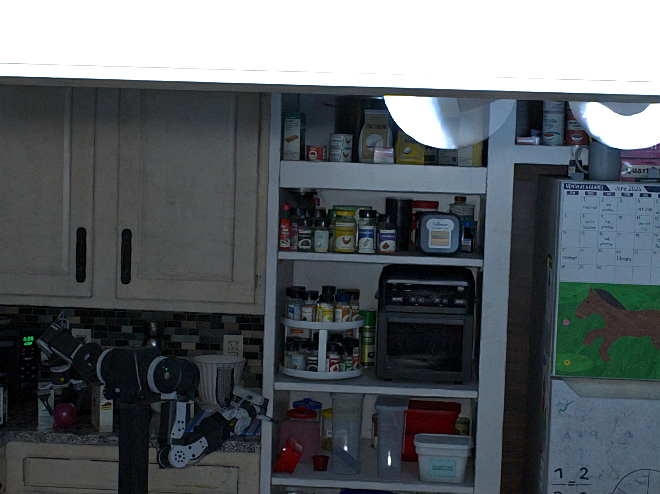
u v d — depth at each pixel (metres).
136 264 4.457
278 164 4.098
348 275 4.733
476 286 4.706
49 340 3.995
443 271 4.235
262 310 4.461
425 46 0.630
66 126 4.438
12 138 4.451
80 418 4.430
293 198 4.294
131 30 0.638
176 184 4.427
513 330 4.710
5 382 4.251
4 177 4.463
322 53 0.632
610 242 3.781
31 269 4.486
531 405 4.456
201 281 4.447
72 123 4.433
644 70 0.622
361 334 4.468
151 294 4.461
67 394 4.471
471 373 4.198
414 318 4.130
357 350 4.268
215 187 4.419
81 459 4.219
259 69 0.637
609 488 3.838
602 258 3.786
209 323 4.792
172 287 4.455
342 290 4.319
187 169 4.421
